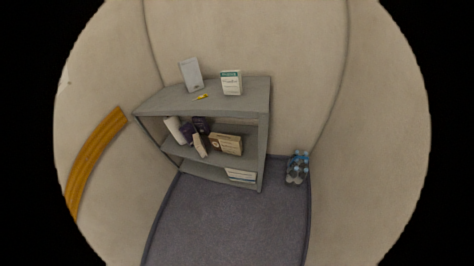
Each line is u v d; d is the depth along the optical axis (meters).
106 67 0.256
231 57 0.574
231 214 0.796
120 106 0.450
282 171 1.044
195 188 0.994
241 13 0.369
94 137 0.259
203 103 0.409
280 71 0.569
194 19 0.407
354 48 0.260
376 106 0.216
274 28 0.401
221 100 0.406
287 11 0.308
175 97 0.524
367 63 0.211
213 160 0.685
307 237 0.516
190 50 0.569
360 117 0.329
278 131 0.903
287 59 0.507
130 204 0.468
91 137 0.236
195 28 0.454
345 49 0.329
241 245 0.586
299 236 0.565
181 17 0.390
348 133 0.428
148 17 0.336
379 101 0.195
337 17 0.216
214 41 0.513
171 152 0.765
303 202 0.779
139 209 0.538
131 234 0.345
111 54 0.250
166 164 0.930
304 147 0.959
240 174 0.796
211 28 0.452
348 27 0.222
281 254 0.481
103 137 0.329
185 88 0.614
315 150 0.873
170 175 0.977
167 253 0.454
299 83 0.586
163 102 0.509
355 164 0.338
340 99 0.504
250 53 0.535
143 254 0.320
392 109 0.129
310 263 0.288
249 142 0.765
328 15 0.235
